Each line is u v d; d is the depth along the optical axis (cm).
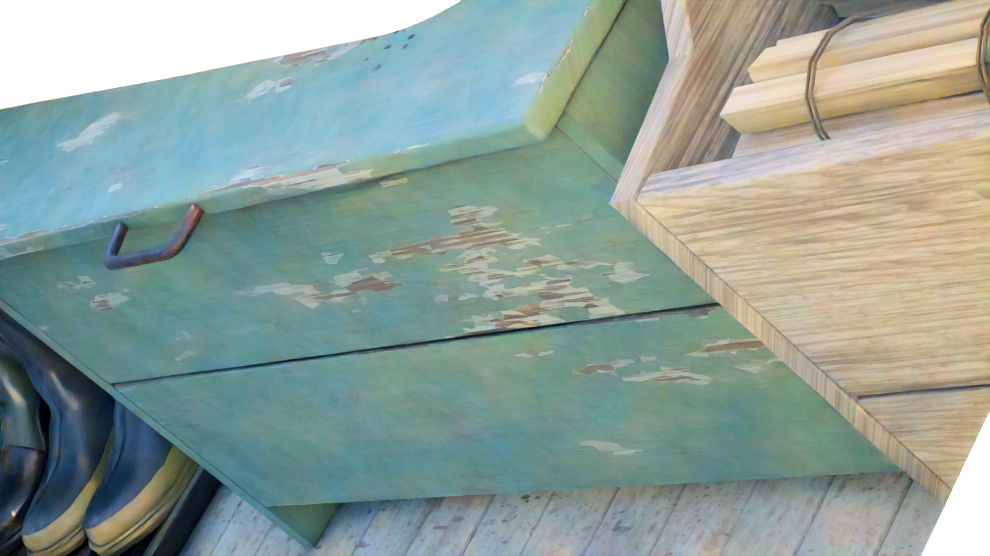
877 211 156.2
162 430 254.8
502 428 218.6
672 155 170.1
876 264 161.0
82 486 295.3
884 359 169.9
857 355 171.0
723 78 172.8
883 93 153.6
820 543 205.9
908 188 152.8
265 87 205.7
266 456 247.9
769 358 188.1
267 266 214.0
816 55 157.3
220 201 200.5
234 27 8.0
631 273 187.3
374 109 188.3
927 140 148.8
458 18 187.9
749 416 196.7
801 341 172.9
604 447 212.5
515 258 193.4
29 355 296.3
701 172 164.3
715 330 188.4
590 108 174.9
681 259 171.2
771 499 213.9
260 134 200.4
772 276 167.9
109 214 212.5
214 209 202.1
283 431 241.0
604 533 227.7
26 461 307.3
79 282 234.6
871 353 170.0
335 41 8.5
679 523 220.8
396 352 216.0
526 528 236.9
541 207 185.5
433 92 183.0
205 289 223.3
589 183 179.8
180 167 207.8
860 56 156.2
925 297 161.5
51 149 232.2
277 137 197.7
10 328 295.2
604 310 193.6
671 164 170.0
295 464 246.2
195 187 202.9
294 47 8.3
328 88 196.6
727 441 201.7
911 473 180.4
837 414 190.2
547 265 192.0
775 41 175.4
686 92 171.1
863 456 193.6
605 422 208.7
